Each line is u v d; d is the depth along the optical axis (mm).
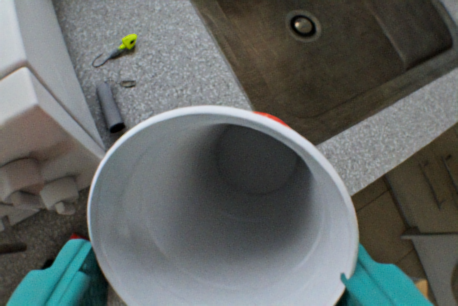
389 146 501
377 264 88
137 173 109
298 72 693
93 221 97
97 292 98
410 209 1314
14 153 201
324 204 109
